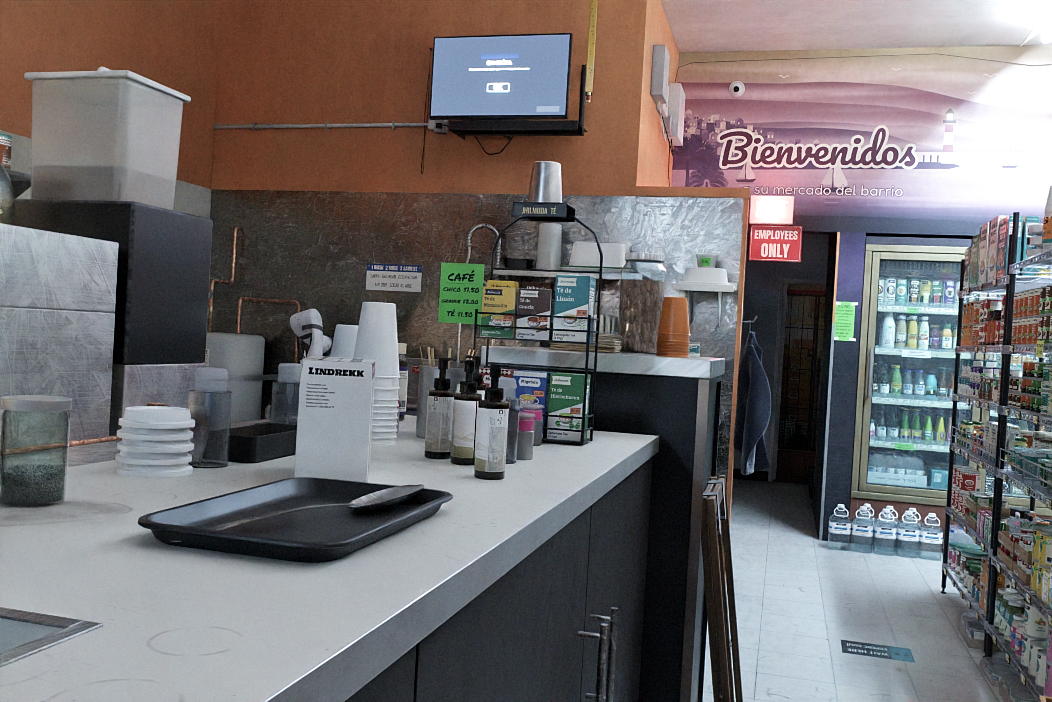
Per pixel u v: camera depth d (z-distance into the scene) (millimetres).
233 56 6101
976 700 3684
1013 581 3733
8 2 4479
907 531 6233
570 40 5238
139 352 1888
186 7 5778
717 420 2681
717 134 6876
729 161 6852
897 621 4728
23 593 702
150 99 2034
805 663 4013
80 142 4987
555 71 5257
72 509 1008
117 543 871
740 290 5259
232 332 6091
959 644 4401
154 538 899
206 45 5995
